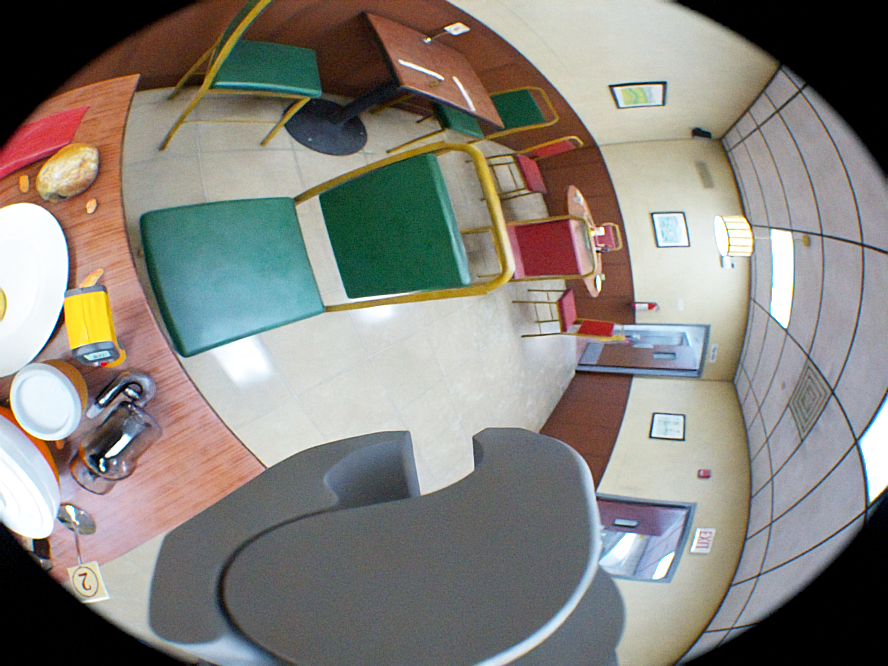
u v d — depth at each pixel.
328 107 1.061
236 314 0.589
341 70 0.810
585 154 2.905
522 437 0.089
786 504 0.682
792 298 1.414
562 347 4.100
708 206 2.374
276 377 1.108
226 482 0.320
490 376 2.450
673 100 1.038
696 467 2.102
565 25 0.379
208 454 0.309
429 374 1.848
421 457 1.813
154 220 0.404
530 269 1.554
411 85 0.554
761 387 2.067
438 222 0.534
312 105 0.989
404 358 1.676
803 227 0.936
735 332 2.904
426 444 1.848
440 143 0.460
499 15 0.364
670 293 3.315
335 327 1.327
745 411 2.403
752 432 1.989
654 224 2.956
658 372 3.995
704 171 2.110
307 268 0.723
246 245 0.588
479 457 0.084
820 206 0.584
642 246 3.236
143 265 0.676
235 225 0.557
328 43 0.515
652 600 0.776
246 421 0.995
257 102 0.781
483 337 2.332
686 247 2.868
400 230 0.577
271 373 1.091
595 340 6.355
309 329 1.225
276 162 0.982
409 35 0.490
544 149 1.796
